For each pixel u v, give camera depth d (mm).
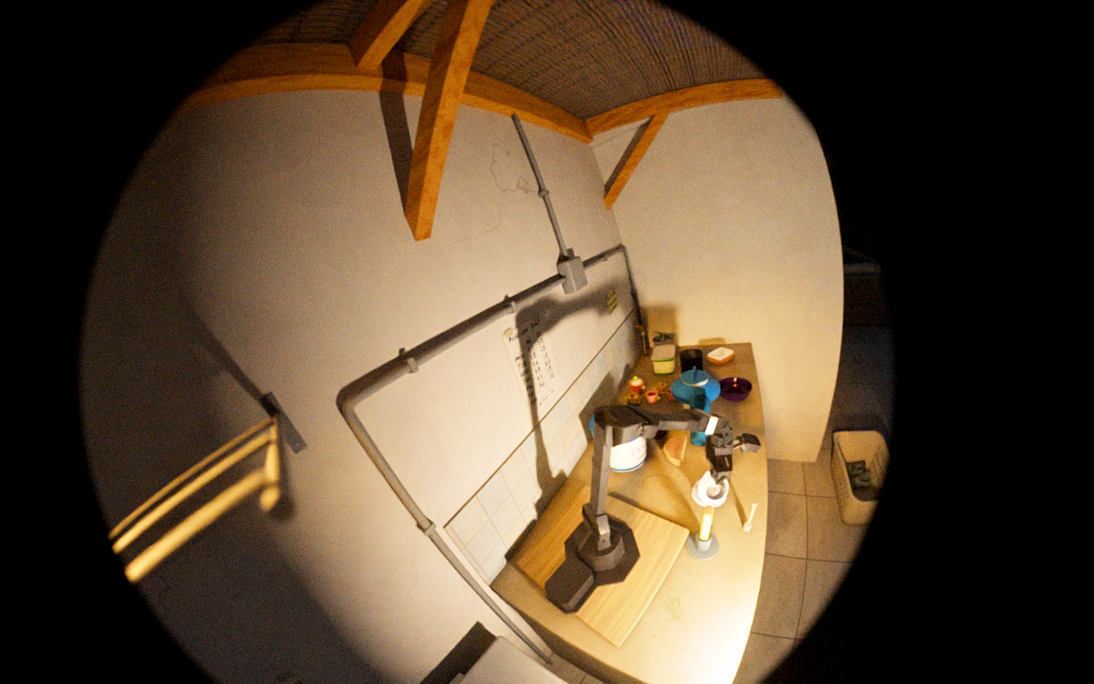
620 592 523
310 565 388
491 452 700
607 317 1244
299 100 340
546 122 870
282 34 220
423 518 522
